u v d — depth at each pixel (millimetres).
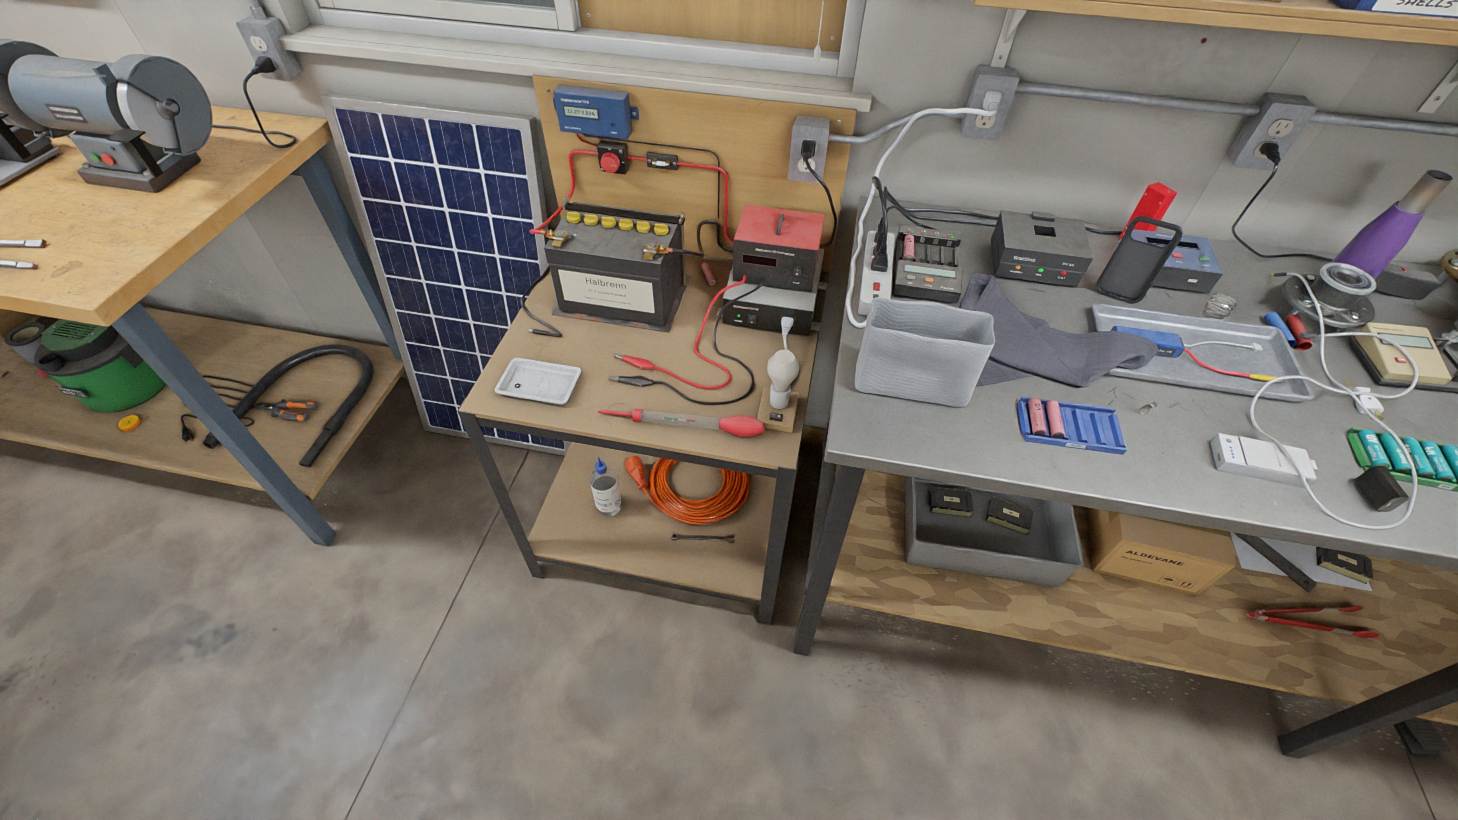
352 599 1763
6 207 1316
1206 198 1294
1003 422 1014
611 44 1368
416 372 1978
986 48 1178
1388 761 1538
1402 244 1131
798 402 1301
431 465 2046
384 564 1829
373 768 1504
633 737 1552
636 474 1823
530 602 1763
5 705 1581
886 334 947
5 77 1260
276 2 1382
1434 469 949
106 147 1305
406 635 1702
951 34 1173
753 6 1295
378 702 1595
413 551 1856
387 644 1686
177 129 1284
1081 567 1520
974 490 1791
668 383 1329
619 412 1259
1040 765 1524
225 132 1518
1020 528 1696
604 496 1694
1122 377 1078
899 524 1724
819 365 1849
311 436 1887
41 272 1187
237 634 1698
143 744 1530
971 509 1725
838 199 1419
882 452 974
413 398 2222
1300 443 994
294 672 1639
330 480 2006
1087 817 1458
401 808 1454
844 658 1677
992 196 1381
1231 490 938
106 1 1459
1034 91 1190
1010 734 1566
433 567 1825
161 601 1753
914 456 970
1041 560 1529
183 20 1456
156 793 1466
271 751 1524
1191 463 968
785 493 1259
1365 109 1130
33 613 1728
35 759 1507
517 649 1682
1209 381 1072
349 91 1504
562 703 1599
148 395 1955
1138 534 1530
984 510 1751
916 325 1014
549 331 1423
